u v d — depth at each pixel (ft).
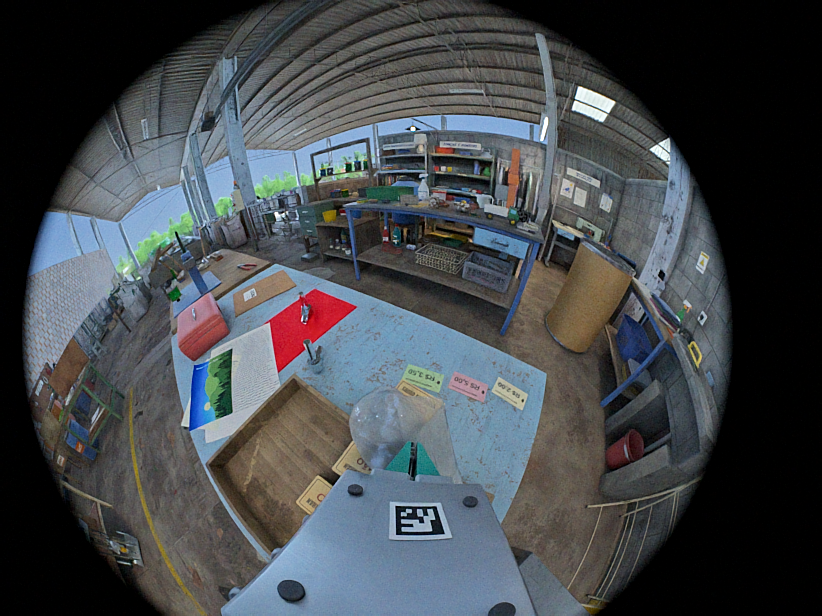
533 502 1.952
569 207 5.879
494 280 4.522
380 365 1.308
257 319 1.775
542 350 4.260
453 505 0.174
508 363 1.221
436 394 1.126
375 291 6.517
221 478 0.687
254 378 1.264
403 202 4.338
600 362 3.602
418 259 5.904
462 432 0.944
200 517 1.782
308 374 1.289
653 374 1.712
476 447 0.872
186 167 22.106
